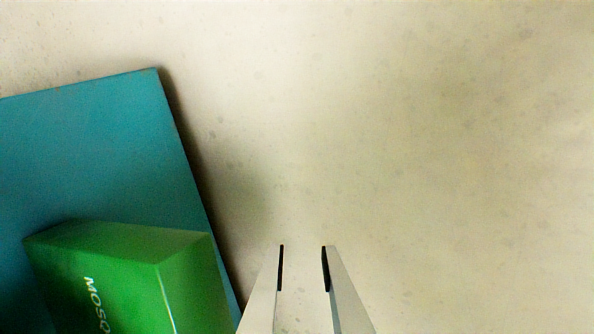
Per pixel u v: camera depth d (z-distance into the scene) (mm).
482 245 246
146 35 318
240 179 333
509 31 192
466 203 240
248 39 271
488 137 218
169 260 151
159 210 291
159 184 291
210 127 325
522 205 224
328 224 304
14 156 208
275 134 293
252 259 370
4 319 203
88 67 376
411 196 257
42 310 219
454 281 268
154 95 289
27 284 213
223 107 308
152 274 149
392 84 233
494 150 219
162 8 298
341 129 263
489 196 231
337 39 238
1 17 416
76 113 238
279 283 170
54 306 213
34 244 201
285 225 328
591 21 175
